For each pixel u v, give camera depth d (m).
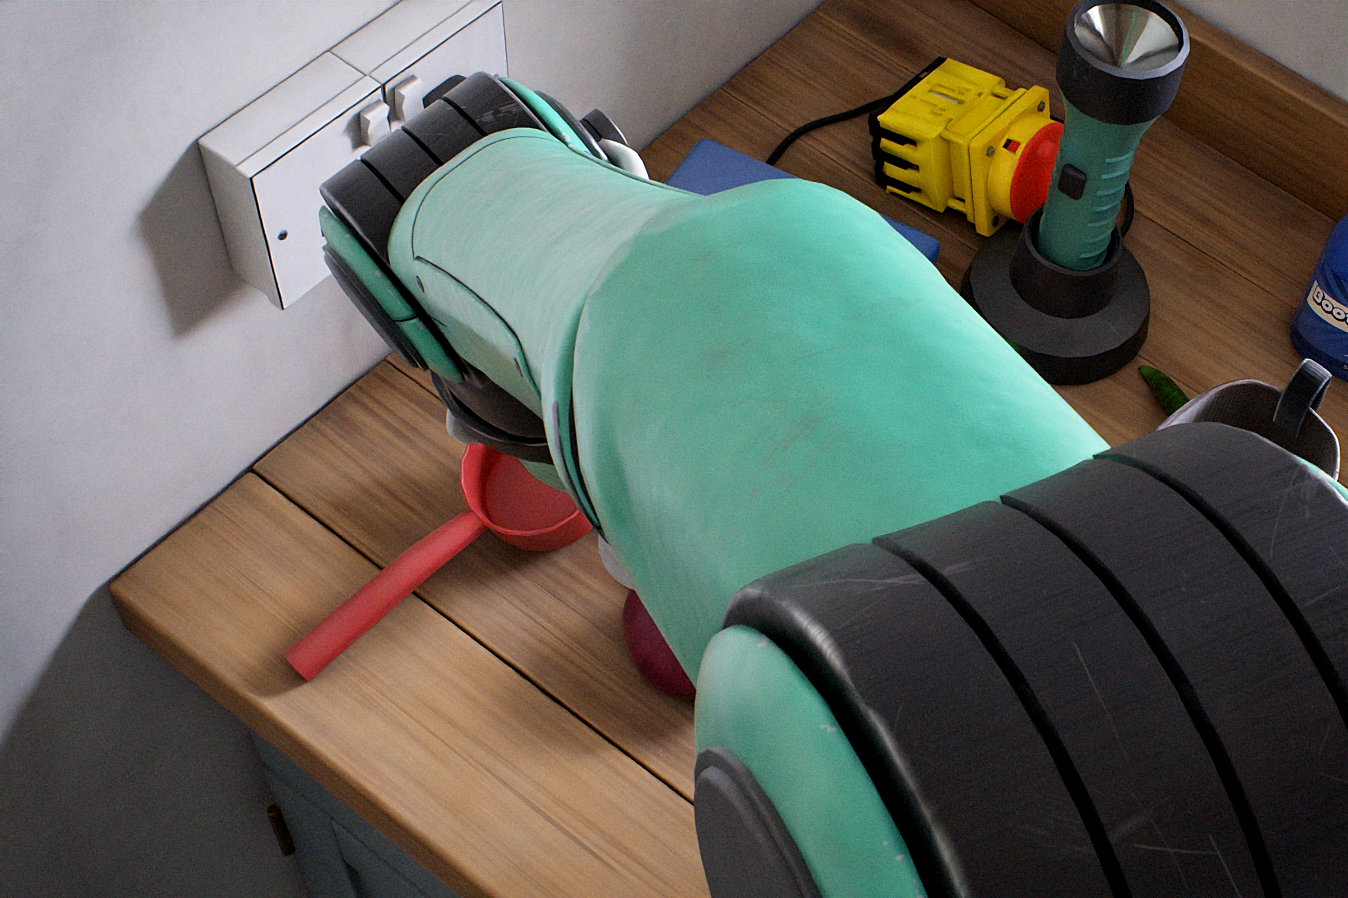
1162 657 0.224
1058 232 1.000
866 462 0.261
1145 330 1.061
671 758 0.892
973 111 1.073
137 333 0.828
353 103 0.810
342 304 0.945
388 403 0.981
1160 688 0.220
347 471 0.955
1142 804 0.214
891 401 0.271
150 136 0.767
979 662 0.220
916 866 0.216
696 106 1.136
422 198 0.451
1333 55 1.089
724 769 0.238
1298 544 0.234
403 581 0.891
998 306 1.038
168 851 1.108
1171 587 0.229
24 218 0.735
